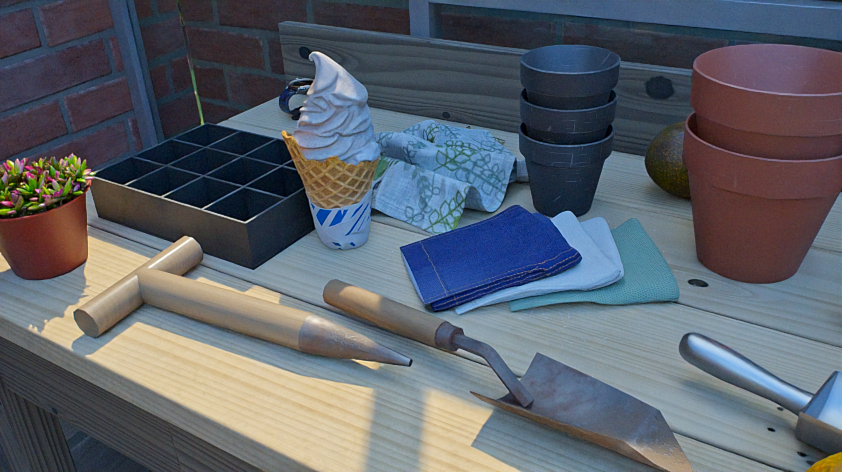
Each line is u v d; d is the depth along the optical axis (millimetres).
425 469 465
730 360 490
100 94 1332
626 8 831
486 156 761
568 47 725
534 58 718
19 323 623
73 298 652
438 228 722
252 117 1029
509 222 687
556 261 608
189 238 675
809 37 747
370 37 991
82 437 1478
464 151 763
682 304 608
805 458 459
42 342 610
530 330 583
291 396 529
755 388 481
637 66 822
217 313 587
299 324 556
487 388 527
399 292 638
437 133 846
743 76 638
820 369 529
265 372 553
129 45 1324
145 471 1641
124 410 652
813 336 562
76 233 679
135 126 1410
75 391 691
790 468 454
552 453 472
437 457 473
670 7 805
